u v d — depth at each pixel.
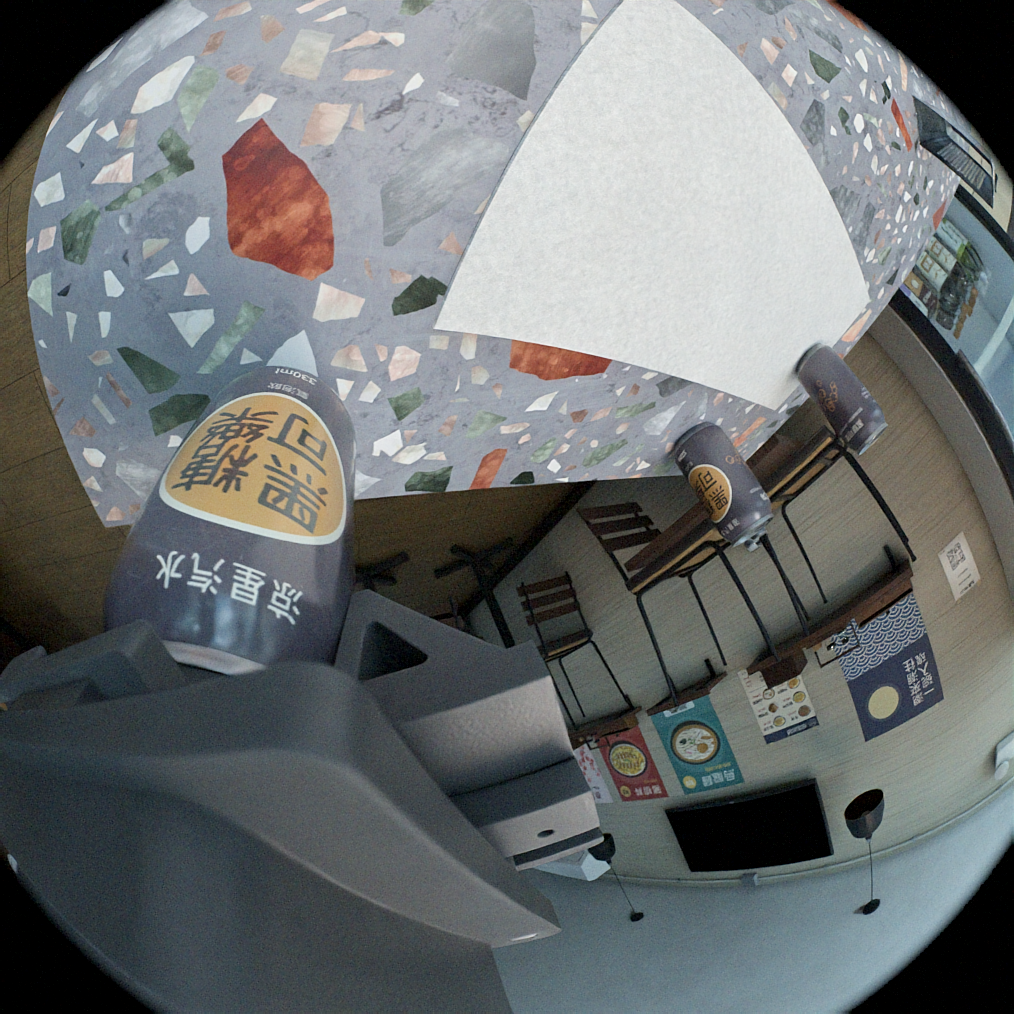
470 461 0.294
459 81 0.078
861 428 0.284
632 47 0.066
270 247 0.112
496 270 0.163
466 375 0.220
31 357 0.392
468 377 0.222
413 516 1.943
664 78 0.081
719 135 0.110
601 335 0.225
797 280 0.224
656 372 0.283
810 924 0.520
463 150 0.108
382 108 0.081
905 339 0.561
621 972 0.891
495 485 0.336
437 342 0.192
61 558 0.945
